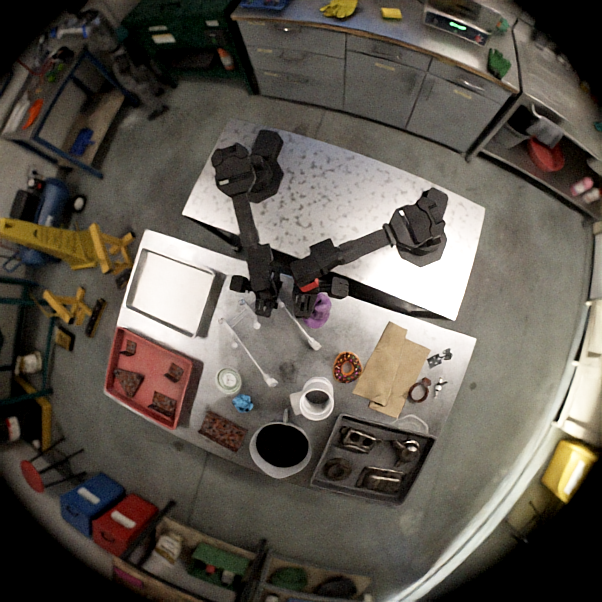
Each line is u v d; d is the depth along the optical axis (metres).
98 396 2.034
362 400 0.996
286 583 1.614
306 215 1.151
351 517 1.746
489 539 1.554
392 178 1.128
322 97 1.835
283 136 1.192
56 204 1.917
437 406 0.962
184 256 1.110
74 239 1.911
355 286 1.685
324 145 1.169
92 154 1.991
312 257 0.726
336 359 0.993
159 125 2.180
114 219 2.142
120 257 2.104
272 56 1.533
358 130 1.990
